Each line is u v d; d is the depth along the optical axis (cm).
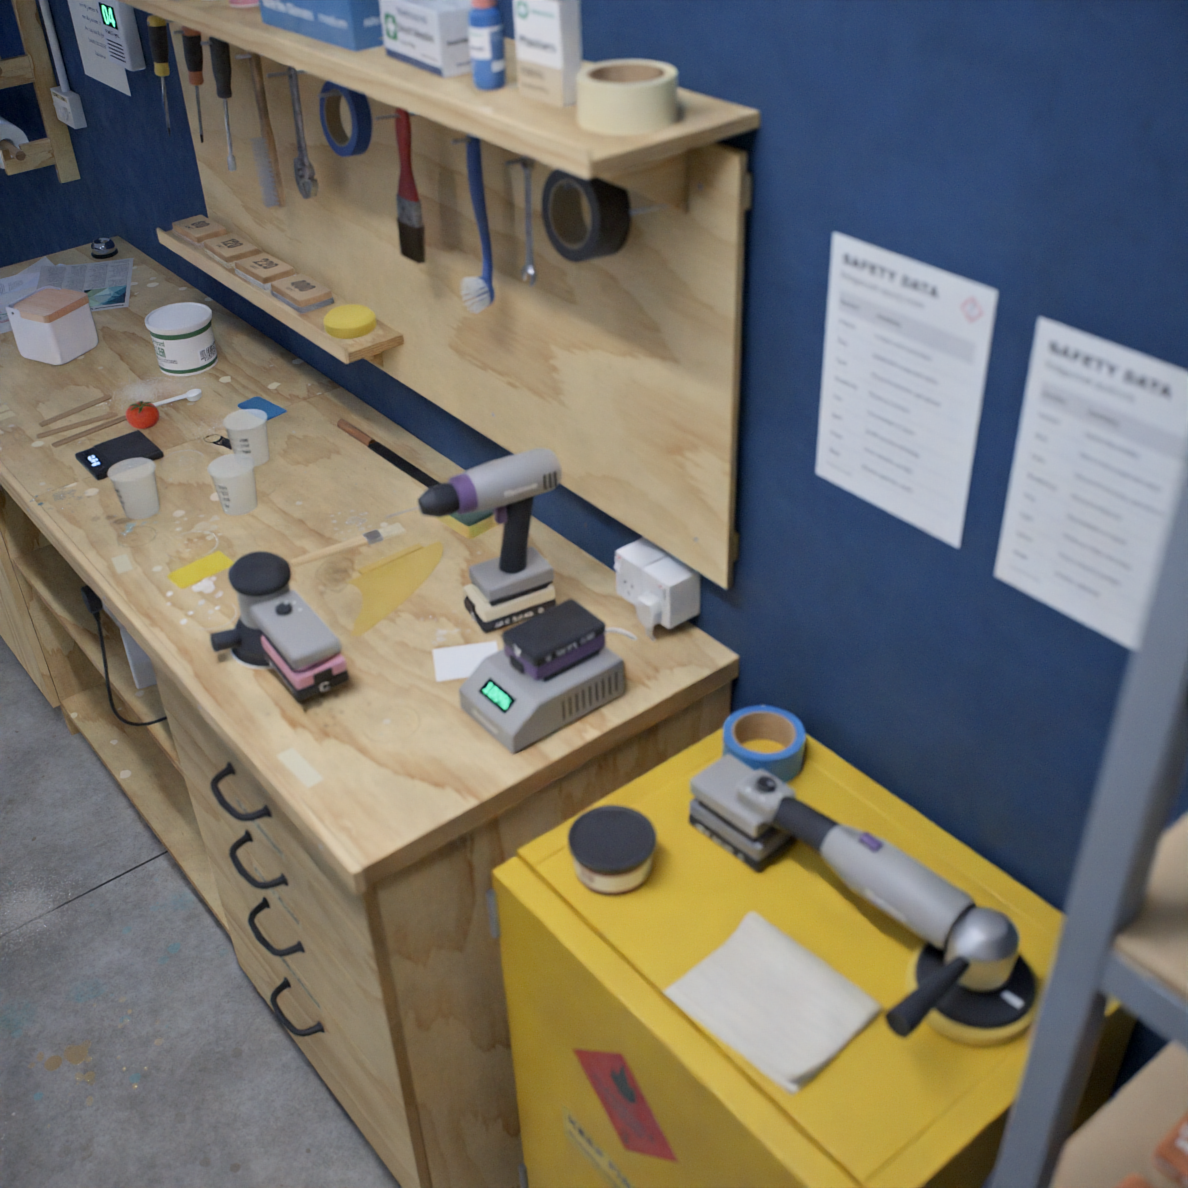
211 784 185.3
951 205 127.4
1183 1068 125.2
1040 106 115.6
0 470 236.6
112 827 289.0
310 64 167.6
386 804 165.1
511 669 175.1
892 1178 127.0
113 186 318.4
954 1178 132.3
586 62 161.1
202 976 255.6
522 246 183.3
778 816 153.7
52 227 373.2
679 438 171.9
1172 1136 116.7
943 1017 138.6
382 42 171.2
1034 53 114.1
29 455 240.6
